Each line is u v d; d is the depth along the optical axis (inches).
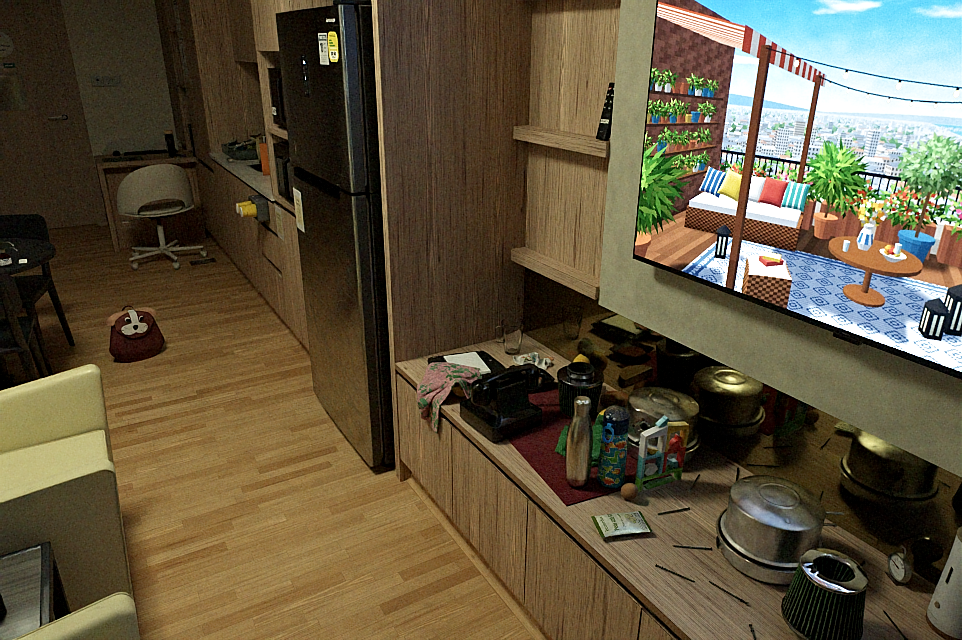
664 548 62.67
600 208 87.28
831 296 56.77
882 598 57.09
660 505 68.56
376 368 102.63
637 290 81.14
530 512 72.24
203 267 210.10
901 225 50.77
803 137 56.24
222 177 191.93
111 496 68.79
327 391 121.02
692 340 74.92
